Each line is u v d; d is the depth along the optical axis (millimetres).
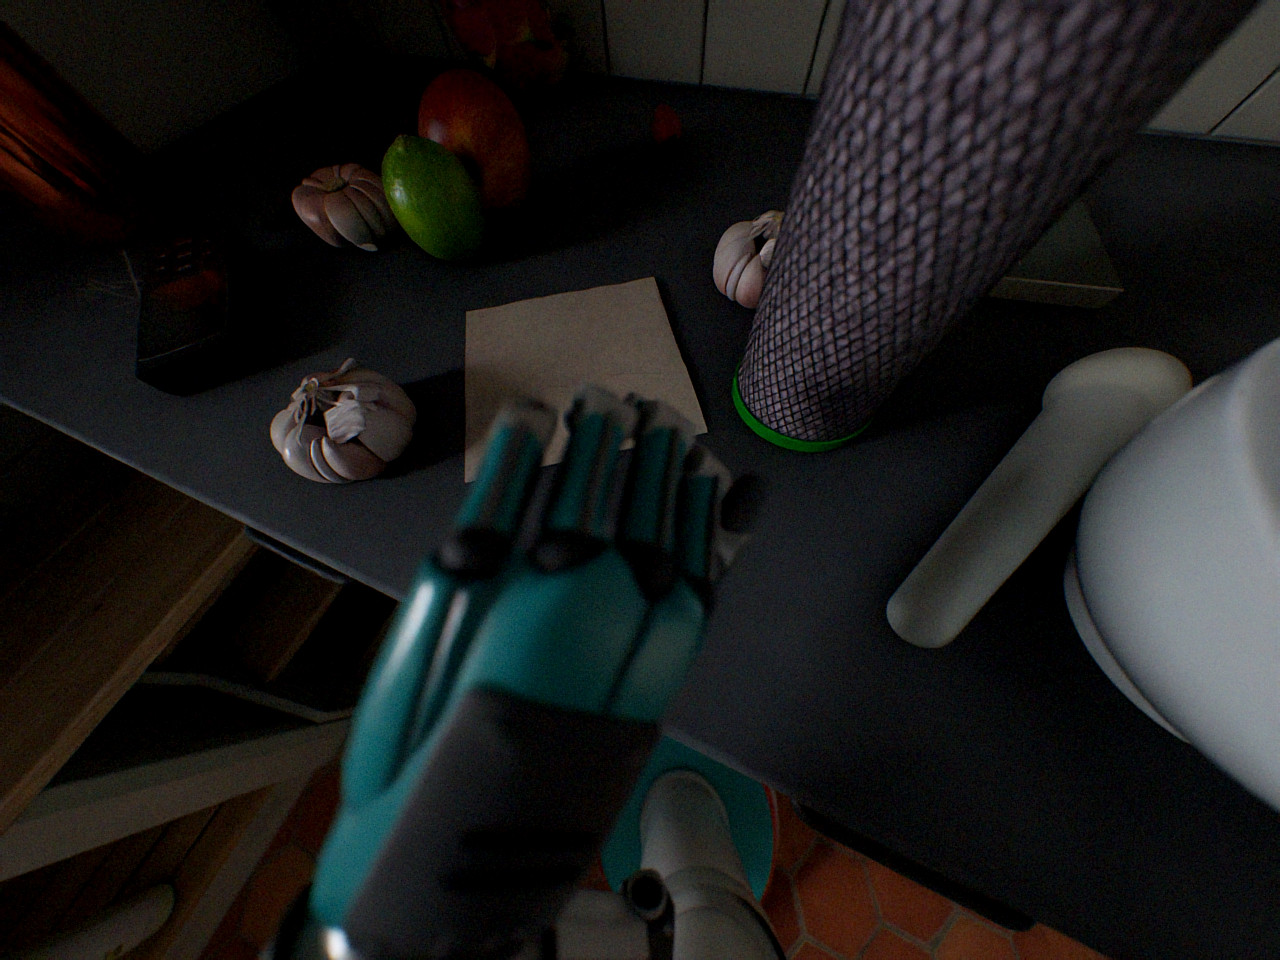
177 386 191
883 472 158
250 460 178
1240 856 102
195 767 498
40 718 369
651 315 204
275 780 712
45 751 356
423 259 242
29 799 355
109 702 386
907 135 68
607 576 51
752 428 164
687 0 291
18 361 219
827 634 131
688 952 297
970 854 105
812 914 696
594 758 51
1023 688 121
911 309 93
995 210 72
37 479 613
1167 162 246
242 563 666
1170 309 189
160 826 702
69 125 230
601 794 53
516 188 228
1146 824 105
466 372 193
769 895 710
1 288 253
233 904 745
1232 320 184
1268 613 69
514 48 299
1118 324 187
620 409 68
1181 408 95
